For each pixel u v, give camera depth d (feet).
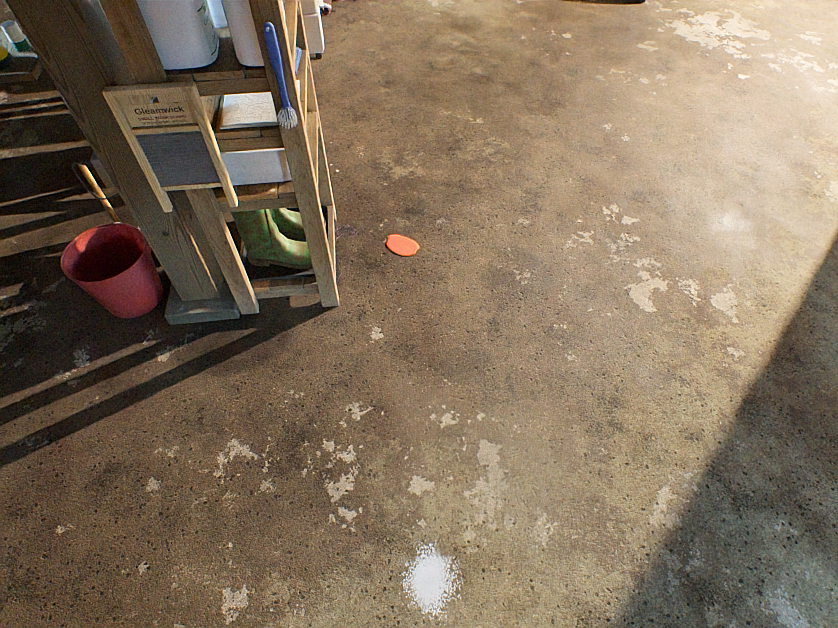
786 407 5.838
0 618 4.627
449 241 7.324
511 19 11.139
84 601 4.705
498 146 8.583
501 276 6.950
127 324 6.486
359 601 4.709
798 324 6.501
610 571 4.856
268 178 5.304
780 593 4.752
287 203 5.393
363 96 9.428
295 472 5.398
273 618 4.630
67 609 4.668
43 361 6.172
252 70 4.260
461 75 9.844
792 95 9.468
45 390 5.948
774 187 8.001
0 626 4.591
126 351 6.255
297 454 5.511
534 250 7.226
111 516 5.138
